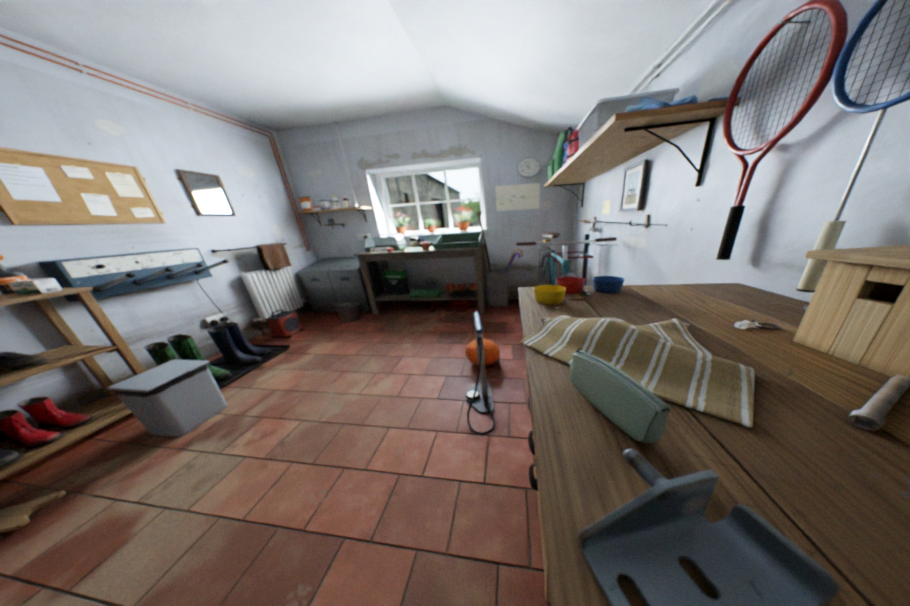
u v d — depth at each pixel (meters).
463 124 2.520
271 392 1.605
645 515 0.173
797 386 0.320
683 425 0.274
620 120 0.814
